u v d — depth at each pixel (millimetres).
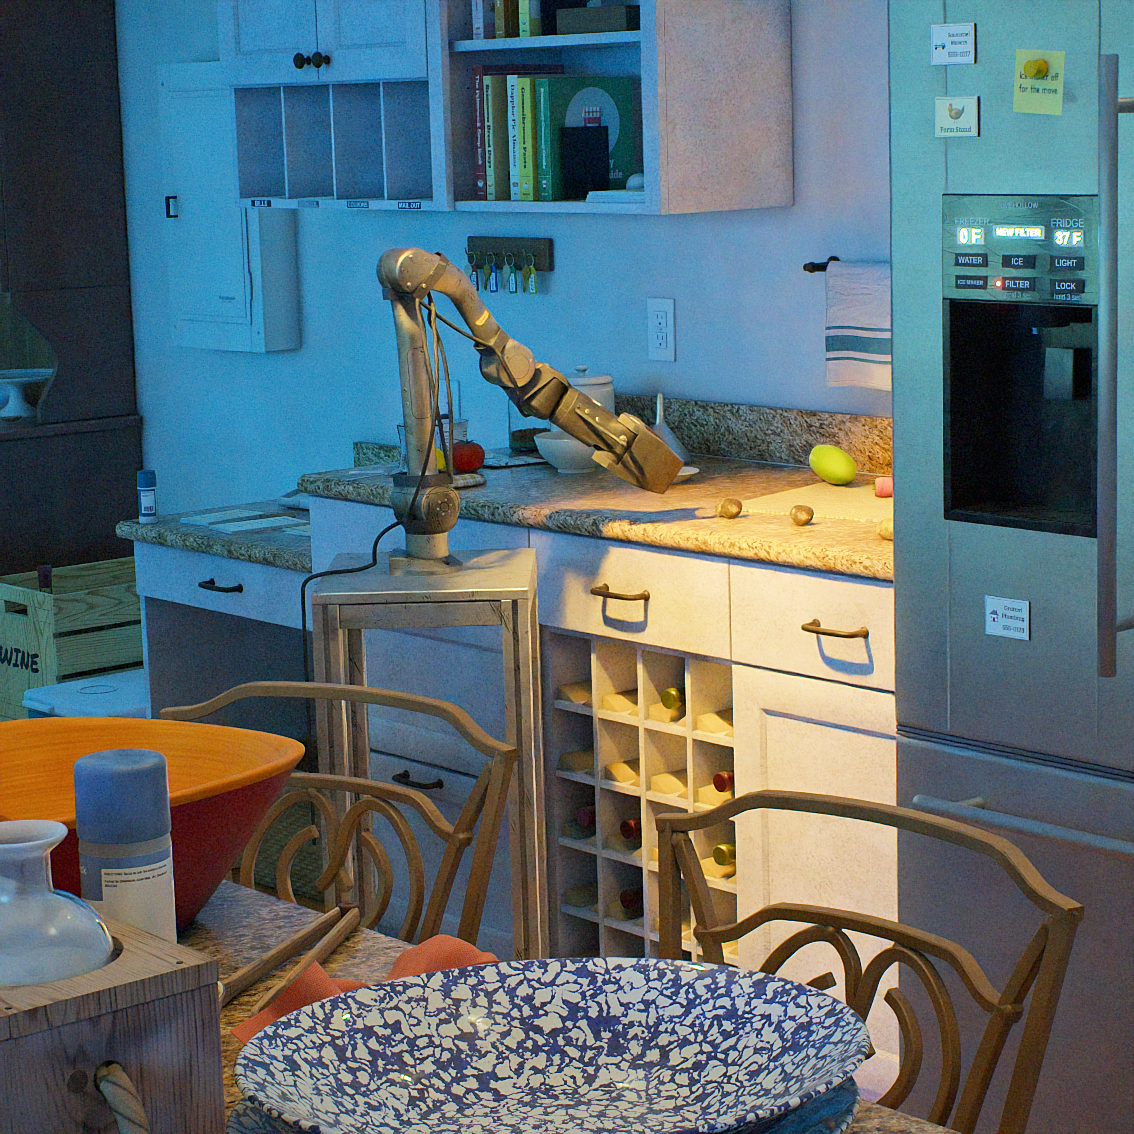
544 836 4358
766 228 4865
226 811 2099
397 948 2133
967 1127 2140
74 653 5978
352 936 2167
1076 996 3474
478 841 2642
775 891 4157
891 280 3554
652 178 4602
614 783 4443
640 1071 1768
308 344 5970
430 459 4091
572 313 5292
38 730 2348
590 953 4638
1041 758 3472
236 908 2253
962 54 3407
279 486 6126
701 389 5046
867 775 3977
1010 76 3361
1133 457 3295
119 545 6526
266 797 2148
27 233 6289
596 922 4650
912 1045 2194
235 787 2086
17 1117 1406
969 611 3526
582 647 4562
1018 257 3381
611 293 5199
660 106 4572
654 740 4385
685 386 5078
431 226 5589
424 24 5007
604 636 4403
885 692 3931
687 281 5037
